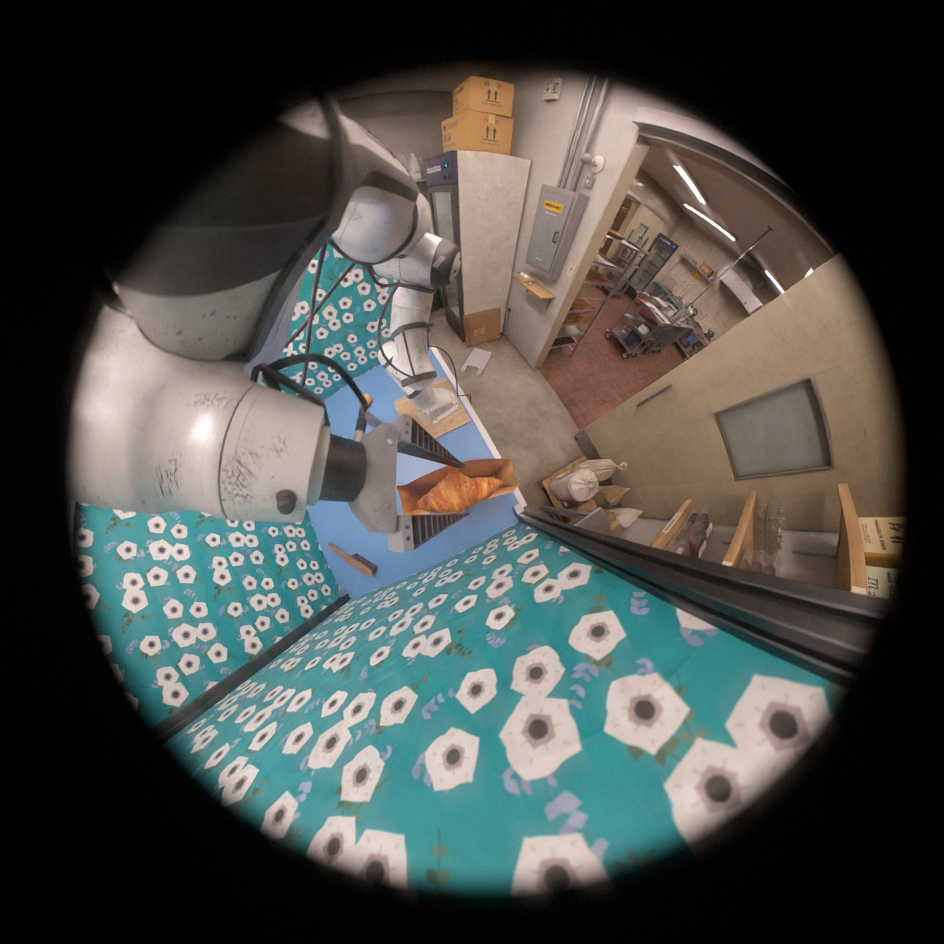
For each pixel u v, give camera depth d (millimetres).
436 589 440
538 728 54
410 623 295
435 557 725
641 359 2058
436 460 231
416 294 254
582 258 526
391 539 146
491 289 1174
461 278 964
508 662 135
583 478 1120
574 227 367
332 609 523
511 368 1813
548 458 1709
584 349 1948
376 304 478
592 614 147
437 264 170
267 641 192
